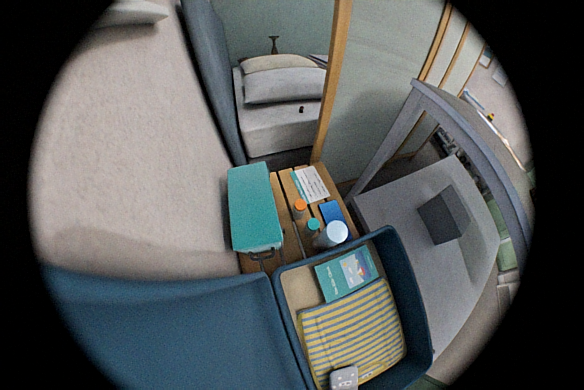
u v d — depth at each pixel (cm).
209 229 28.1
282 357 18.6
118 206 8.1
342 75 30.4
